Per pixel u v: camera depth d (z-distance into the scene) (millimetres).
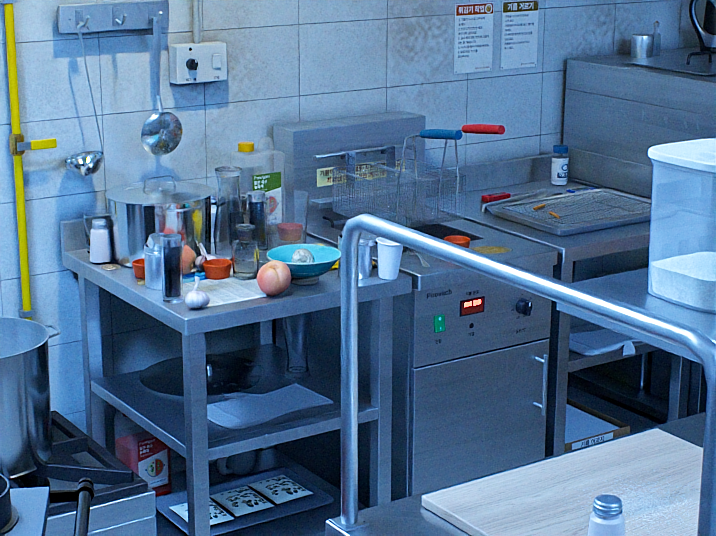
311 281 3430
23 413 3266
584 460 2328
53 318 3785
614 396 4631
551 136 4621
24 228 3654
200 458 3326
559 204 4236
